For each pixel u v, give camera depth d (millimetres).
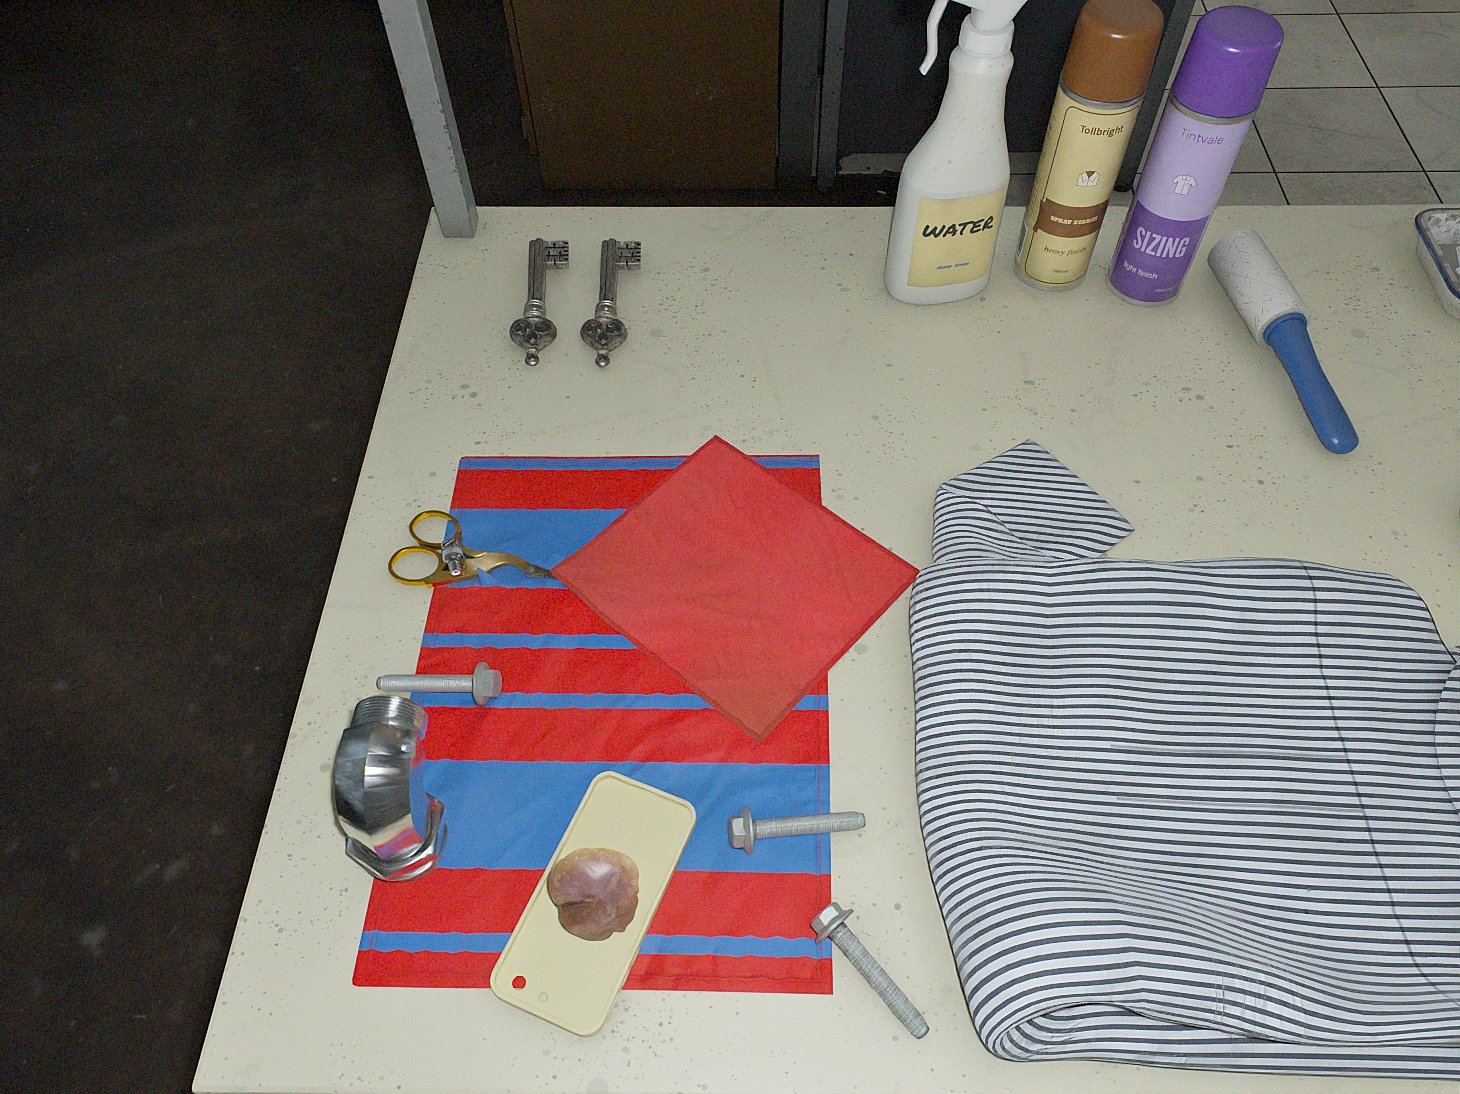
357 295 2322
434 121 936
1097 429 888
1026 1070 617
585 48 2241
